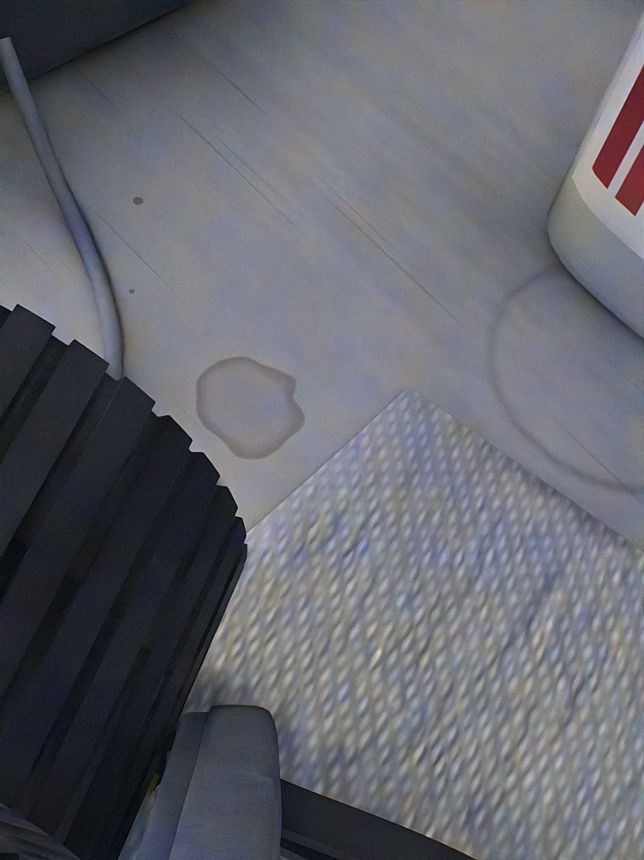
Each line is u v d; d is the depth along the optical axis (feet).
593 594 0.658
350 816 0.514
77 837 0.379
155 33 0.836
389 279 0.754
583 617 0.650
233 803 0.361
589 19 0.911
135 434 0.401
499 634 0.638
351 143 0.809
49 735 0.367
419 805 0.586
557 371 0.736
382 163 0.804
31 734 0.358
